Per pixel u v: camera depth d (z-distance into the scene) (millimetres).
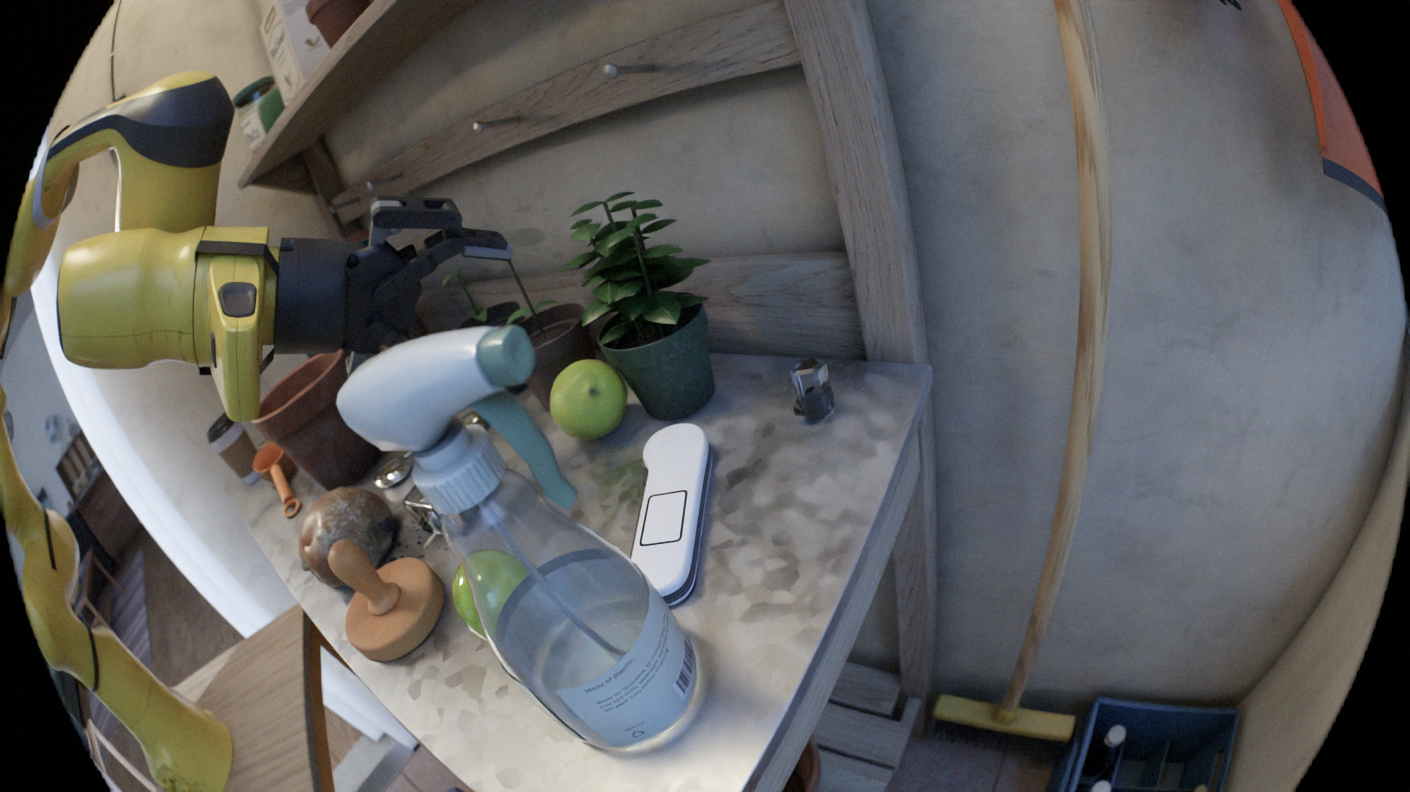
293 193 801
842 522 332
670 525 348
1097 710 605
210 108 221
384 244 321
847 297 449
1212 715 485
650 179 511
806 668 262
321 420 508
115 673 279
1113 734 563
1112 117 277
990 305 419
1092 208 274
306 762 402
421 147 585
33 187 107
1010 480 513
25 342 1744
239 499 641
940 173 375
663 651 239
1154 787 527
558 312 555
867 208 377
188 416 674
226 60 603
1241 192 240
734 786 219
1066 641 611
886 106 347
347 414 173
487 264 723
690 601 318
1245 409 321
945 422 515
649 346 418
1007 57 294
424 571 377
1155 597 487
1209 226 273
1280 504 330
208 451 710
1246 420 325
